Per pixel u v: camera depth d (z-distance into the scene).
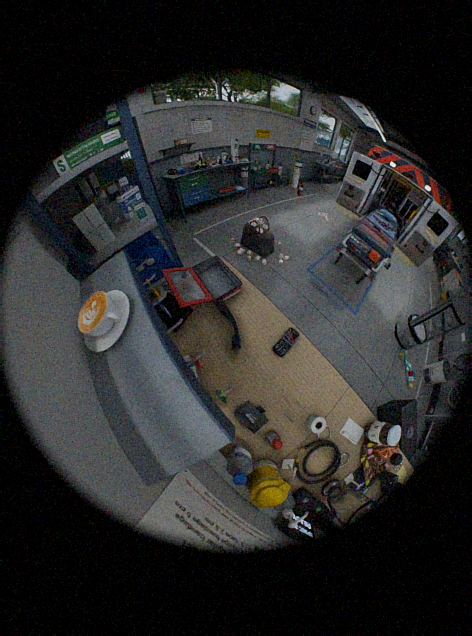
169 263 0.757
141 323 0.269
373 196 2.413
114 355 0.237
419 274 2.004
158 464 0.150
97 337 0.244
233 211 2.605
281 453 0.382
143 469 0.141
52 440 0.057
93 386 0.203
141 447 0.162
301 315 1.569
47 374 0.110
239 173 2.675
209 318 0.632
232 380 0.518
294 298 1.668
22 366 0.069
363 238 1.121
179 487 0.169
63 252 0.314
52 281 0.201
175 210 2.510
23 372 0.067
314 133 2.300
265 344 0.578
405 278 1.897
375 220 1.303
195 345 0.580
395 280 1.853
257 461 0.367
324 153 3.191
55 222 0.277
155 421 0.188
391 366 1.213
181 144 1.442
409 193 2.417
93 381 0.208
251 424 0.428
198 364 0.305
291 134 2.186
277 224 2.378
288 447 0.391
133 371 0.225
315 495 0.265
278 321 0.622
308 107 1.459
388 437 0.245
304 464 0.341
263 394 0.492
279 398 0.482
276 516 0.206
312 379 0.507
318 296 1.680
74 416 0.117
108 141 0.175
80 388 0.166
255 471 0.311
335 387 0.483
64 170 0.145
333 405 0.450
